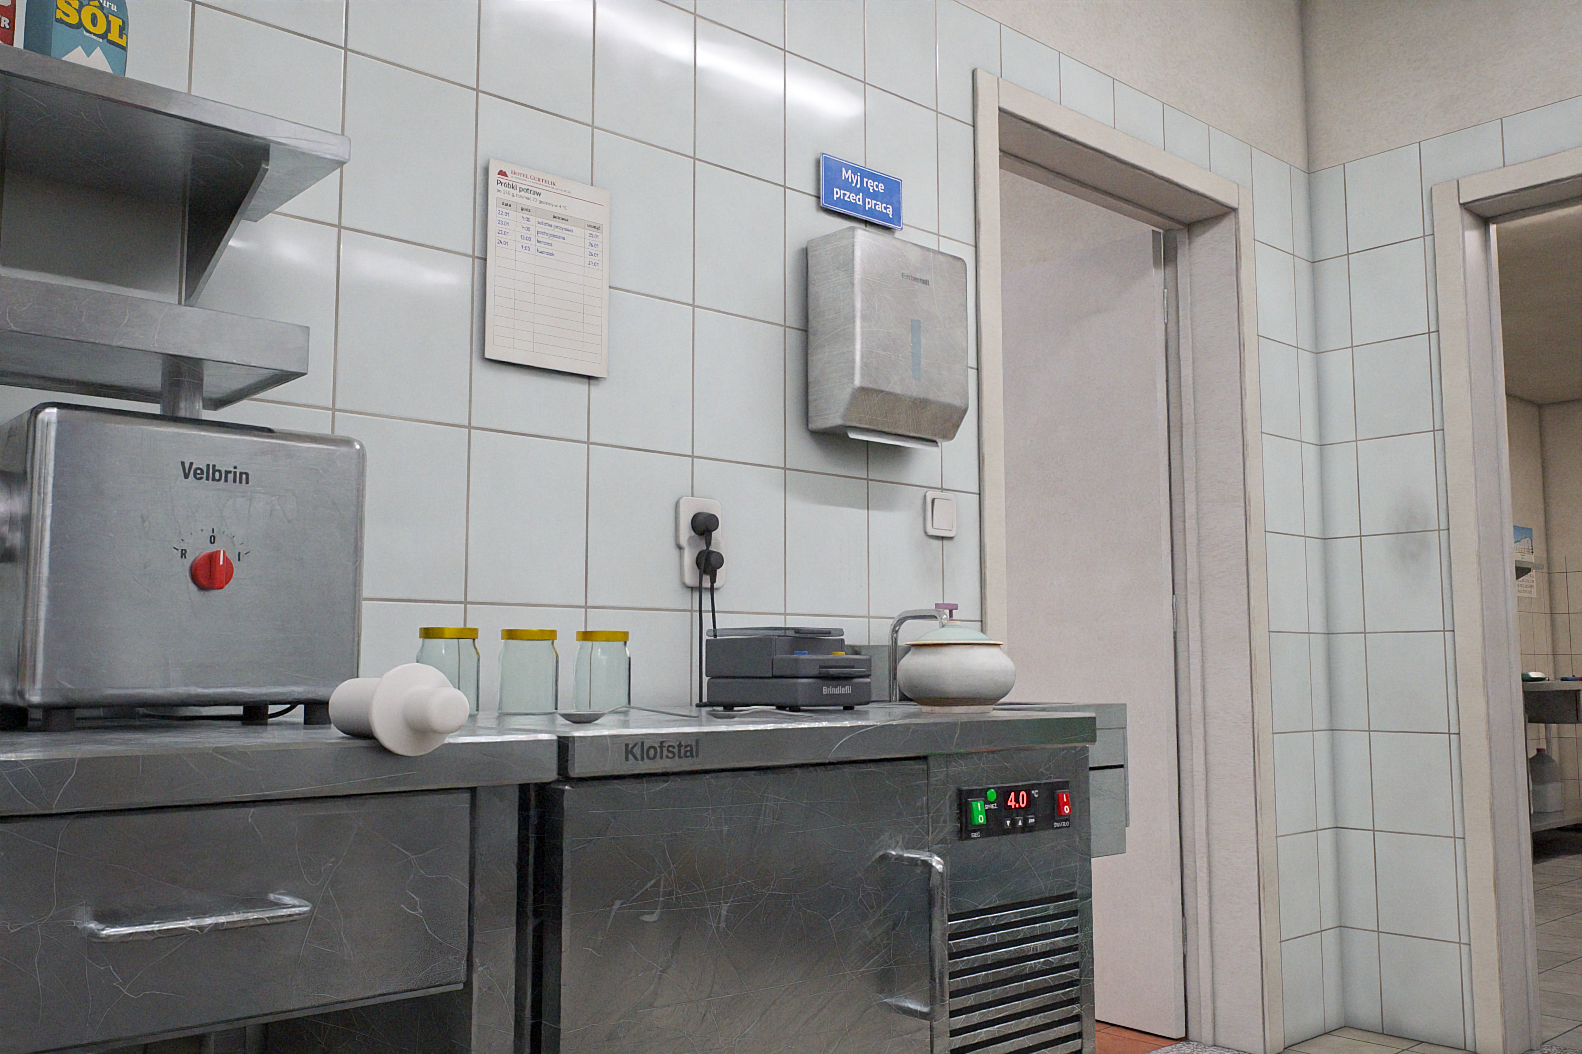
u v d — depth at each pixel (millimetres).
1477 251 3434
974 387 2700
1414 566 3427
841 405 2302
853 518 2446
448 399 1927
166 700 1282
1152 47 3235
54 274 1598
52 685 1213
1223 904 3317
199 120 1417
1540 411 8496
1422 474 3428
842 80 2516
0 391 1551
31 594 1212
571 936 1203
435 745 1064
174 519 1293
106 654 1244
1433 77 3475
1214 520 3406
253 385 1459
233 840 999
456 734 1155
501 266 1986
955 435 2487
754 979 1336
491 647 1942
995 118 2789
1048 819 1657
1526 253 5417
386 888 1074
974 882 1567
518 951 1248
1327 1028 3424
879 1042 1442
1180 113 3296
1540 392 8121
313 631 1375
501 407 1983
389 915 1074
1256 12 3588
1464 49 3422
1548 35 3275
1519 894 3298
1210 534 3412
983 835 1575
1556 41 3260
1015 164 3072
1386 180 3549
